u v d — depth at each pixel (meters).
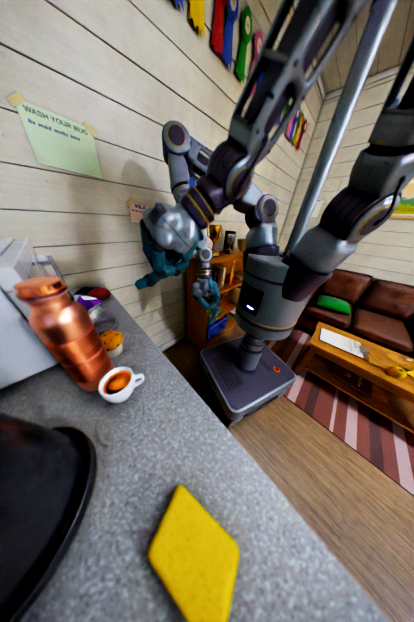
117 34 0.527
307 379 1.335
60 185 0.589
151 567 0.167
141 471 0.229
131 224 0.827
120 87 0.586
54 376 0.353
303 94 0.208
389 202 0.343
